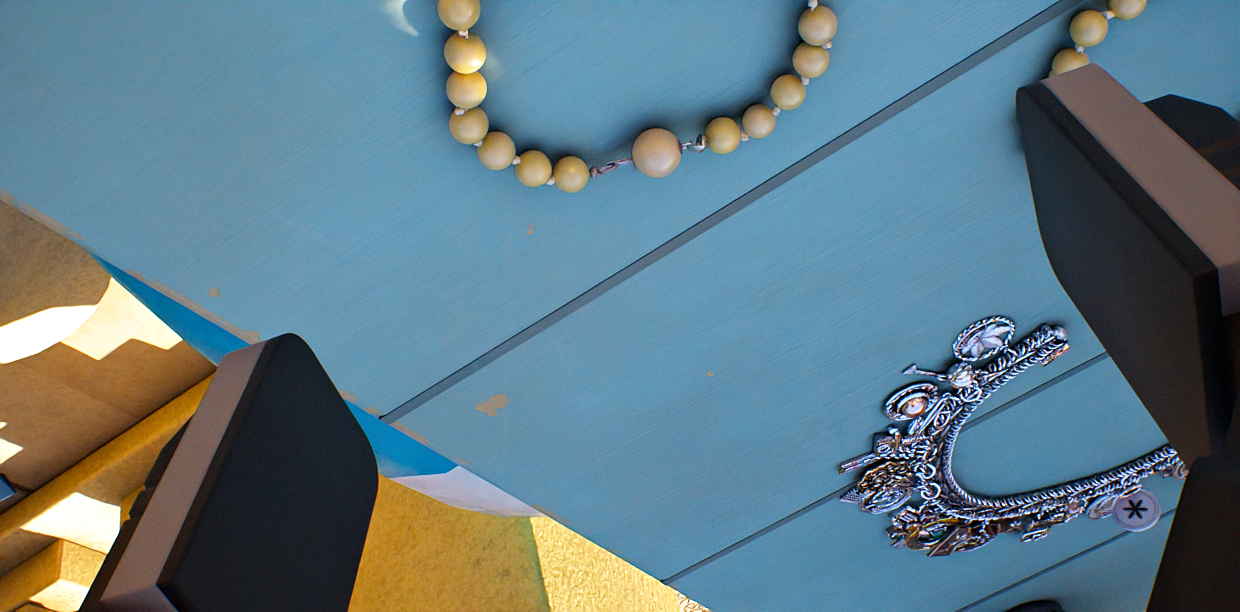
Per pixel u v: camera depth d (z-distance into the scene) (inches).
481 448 10.06
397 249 7.97
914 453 12.03
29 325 31.93
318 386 4.61
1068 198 3.79
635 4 6.91
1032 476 13.25
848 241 9.14
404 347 8.78
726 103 7.70
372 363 8.83
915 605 15.38
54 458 40.48
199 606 3.39
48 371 37.15
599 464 10.74
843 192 8.68
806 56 7.29
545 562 26.47
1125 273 3.39
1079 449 13.02
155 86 6.52
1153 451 13.55
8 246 29.38
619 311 9.09
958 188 8.98
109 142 6.73
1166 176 3.18
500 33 6.83
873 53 7.68
